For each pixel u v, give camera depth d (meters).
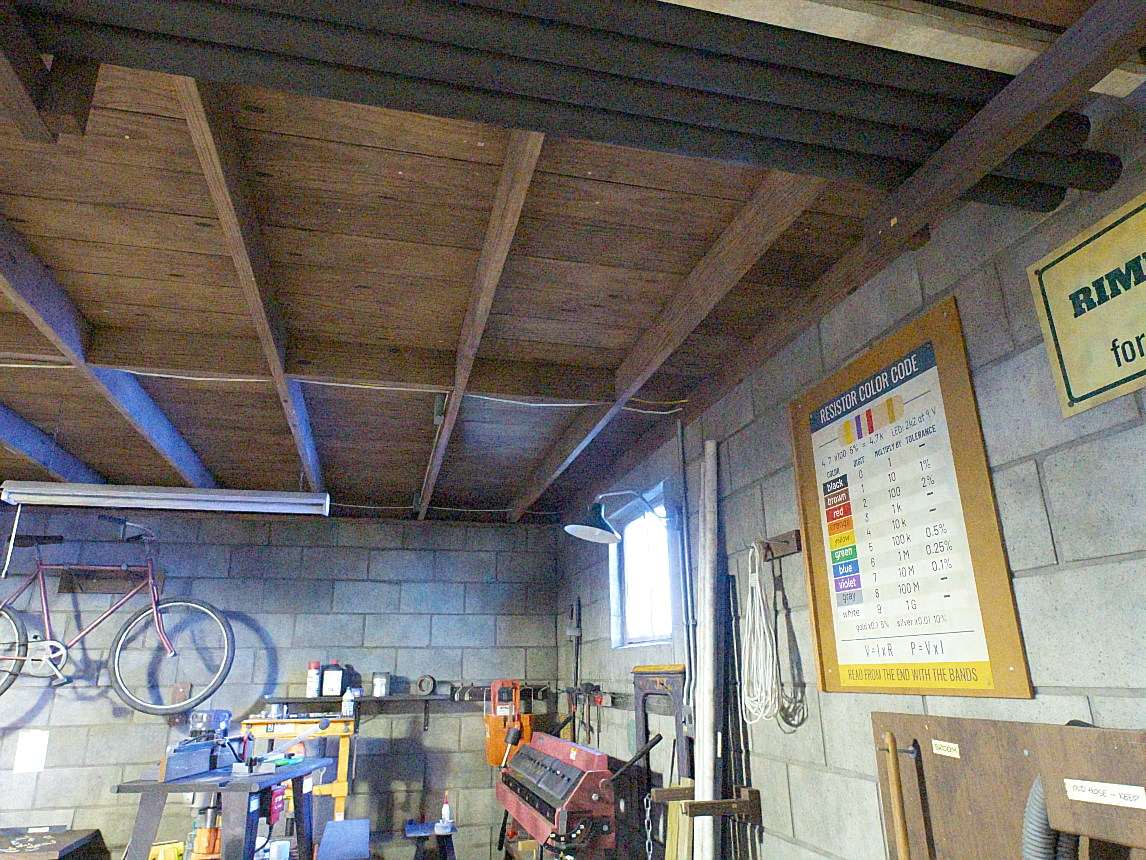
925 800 1.543
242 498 3.091
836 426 1.953
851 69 0.939
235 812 2.023
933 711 1.565
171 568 4.442
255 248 1.890
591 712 4.002
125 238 1.972
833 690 1.894
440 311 2.394
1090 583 1.237
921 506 1.625
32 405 3.162
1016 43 0.909
